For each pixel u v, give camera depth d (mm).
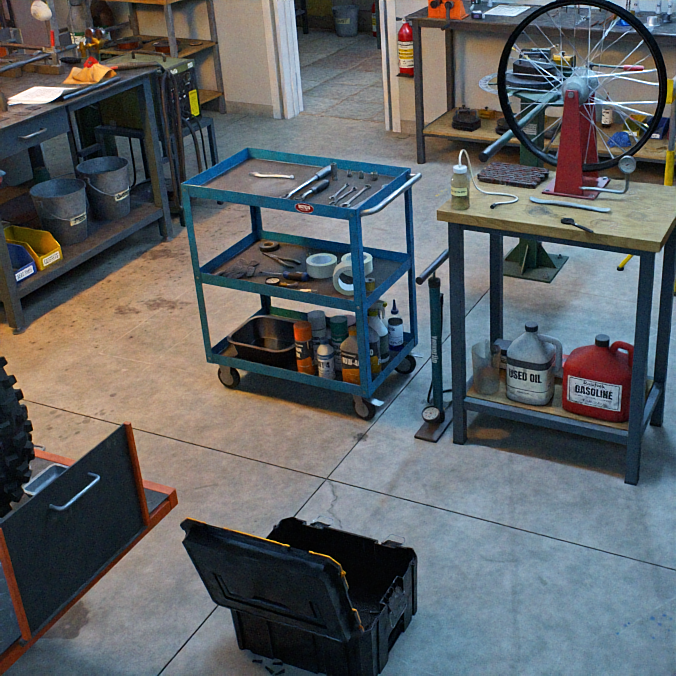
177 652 2783
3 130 4157
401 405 3855
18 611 2113
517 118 6348
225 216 5601
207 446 3646
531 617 2863
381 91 7802
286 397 3925
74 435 3729
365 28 9676
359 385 3669
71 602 2307
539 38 6203
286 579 2381
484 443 3620
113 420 3812
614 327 4360
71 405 3912
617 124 6187
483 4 6140
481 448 3594
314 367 3818
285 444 3645
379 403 3704
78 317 4567
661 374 3589
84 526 2274
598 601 2912
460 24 5800
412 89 6702
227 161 3842
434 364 3613
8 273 4319
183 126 5395
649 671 2679
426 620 2862
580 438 3633
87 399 3948
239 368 3878
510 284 4757
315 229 5405
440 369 3625
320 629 2503
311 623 2505
